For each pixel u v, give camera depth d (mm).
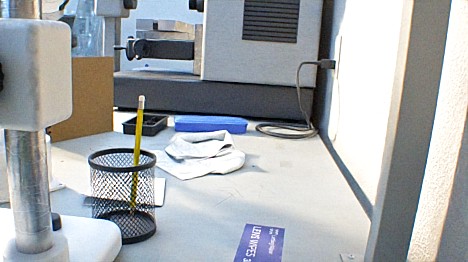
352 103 854
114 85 1222
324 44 1286
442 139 419
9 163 286
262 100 1198
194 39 1310
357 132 794
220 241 474
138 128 487
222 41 1146
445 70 421
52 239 318
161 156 784
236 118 1063
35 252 304
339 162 942
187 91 1209
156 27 1210
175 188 636
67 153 780
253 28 1128
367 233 513
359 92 800
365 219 557
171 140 934
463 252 352
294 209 581
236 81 1177
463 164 369
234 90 1197
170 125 1094
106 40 1370
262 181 694
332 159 856
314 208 588
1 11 259
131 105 1233
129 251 436
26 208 294
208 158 790
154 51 1307
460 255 357
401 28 370
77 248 367
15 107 259
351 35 900
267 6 1113
